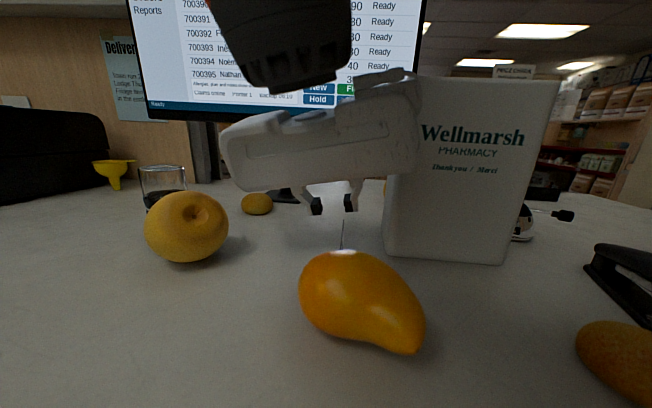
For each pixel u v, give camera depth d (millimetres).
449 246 305
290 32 149
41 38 568
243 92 438
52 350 165
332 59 173
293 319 203
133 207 446
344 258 185
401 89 198
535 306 235
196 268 268
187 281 245
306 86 183
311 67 165
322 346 179
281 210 473
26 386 142
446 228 297
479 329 203
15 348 165
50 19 552
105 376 150
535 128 252
